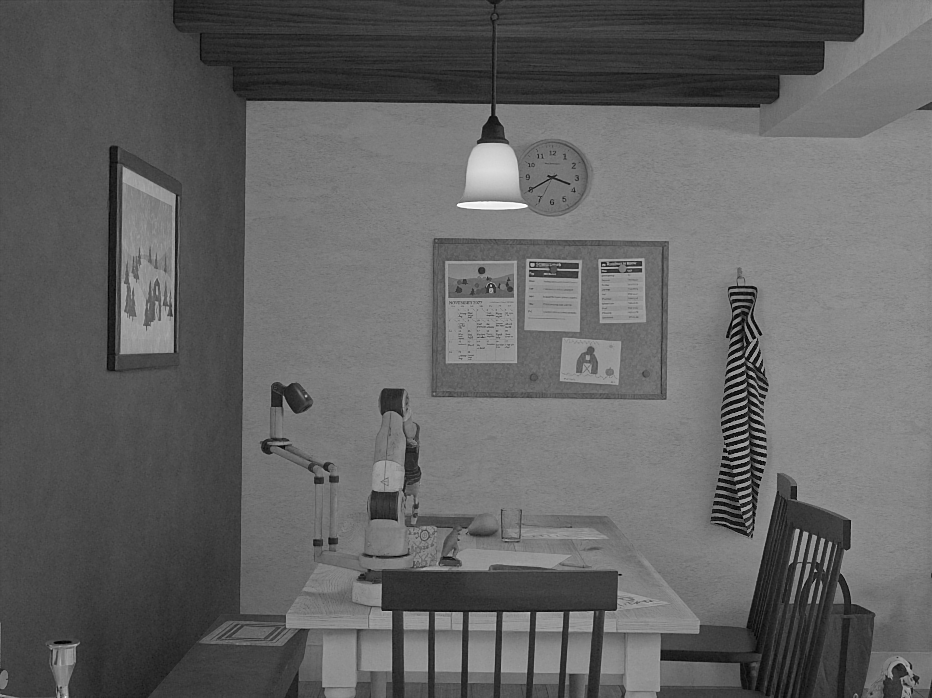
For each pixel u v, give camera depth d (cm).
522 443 526.6
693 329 526.5
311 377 526.3
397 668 232.7
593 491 526.8
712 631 414.1
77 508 298.0
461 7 389.3
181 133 403.9
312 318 526.2
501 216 526.1
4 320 248.3
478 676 525.6
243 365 526.3
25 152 259.0
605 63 431.2
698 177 526.1
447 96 496.1
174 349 391.2
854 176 526.2
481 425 526.6
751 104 524.7
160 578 383.2
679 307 526.4
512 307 525.3
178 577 408.2
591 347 524.7
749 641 400.6
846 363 526.6
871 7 383.7
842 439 526.8
